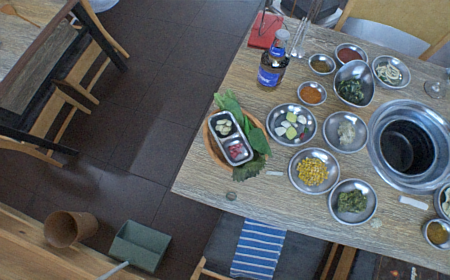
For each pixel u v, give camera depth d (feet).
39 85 3.030
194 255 3.965
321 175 2.015
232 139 2.056
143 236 4.059
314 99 2.269
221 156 2.124
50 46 2.943
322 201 1.997
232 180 2.072
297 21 2.620
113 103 4.917
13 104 2.738
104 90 5.024
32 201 4.264
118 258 3.937
